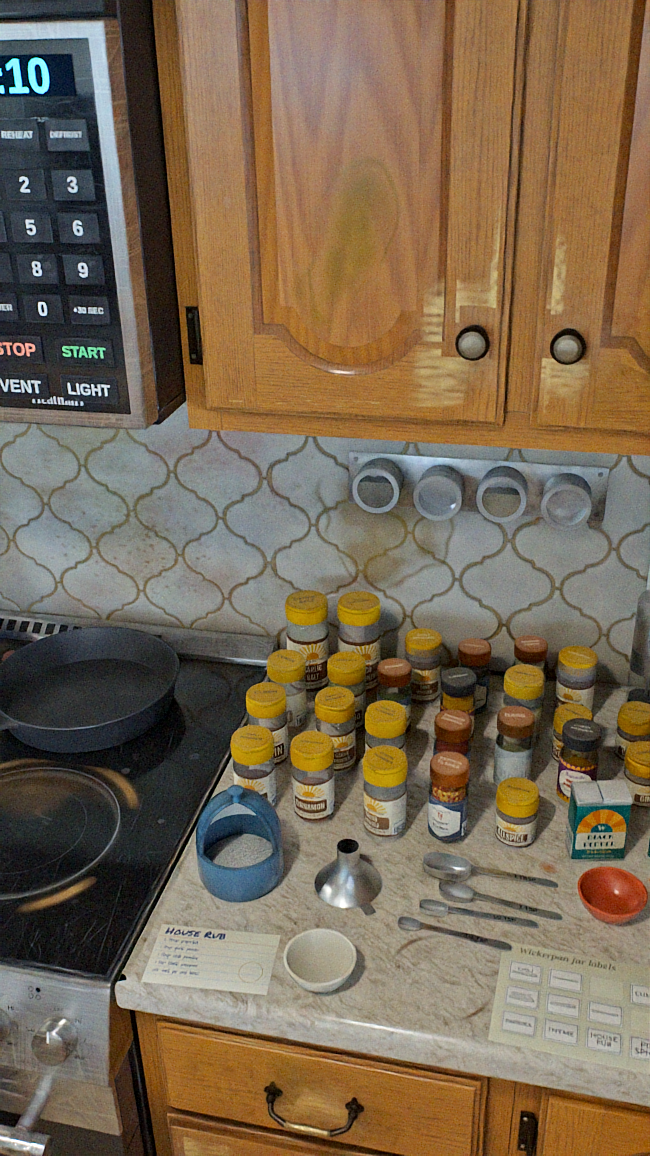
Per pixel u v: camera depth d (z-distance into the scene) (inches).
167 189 39.94
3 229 37.50
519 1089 40.50
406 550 57.61
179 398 43.07
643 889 43.29
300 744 47.54
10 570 64.53
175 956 42.10
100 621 64.20
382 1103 41.53
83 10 33.77
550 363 38.66
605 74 33.99
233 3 35.56
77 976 41.72
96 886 45.68
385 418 41.46
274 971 41.34
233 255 39.54
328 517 57.73
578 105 34.57
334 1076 41.46
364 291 39.13
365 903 44.36
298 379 41.22
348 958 41.02
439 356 39.50
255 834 47.11
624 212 36.01
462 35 34.42
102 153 35.57
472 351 37.95
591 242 36.42
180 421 57.19
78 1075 42.33
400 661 53.60
